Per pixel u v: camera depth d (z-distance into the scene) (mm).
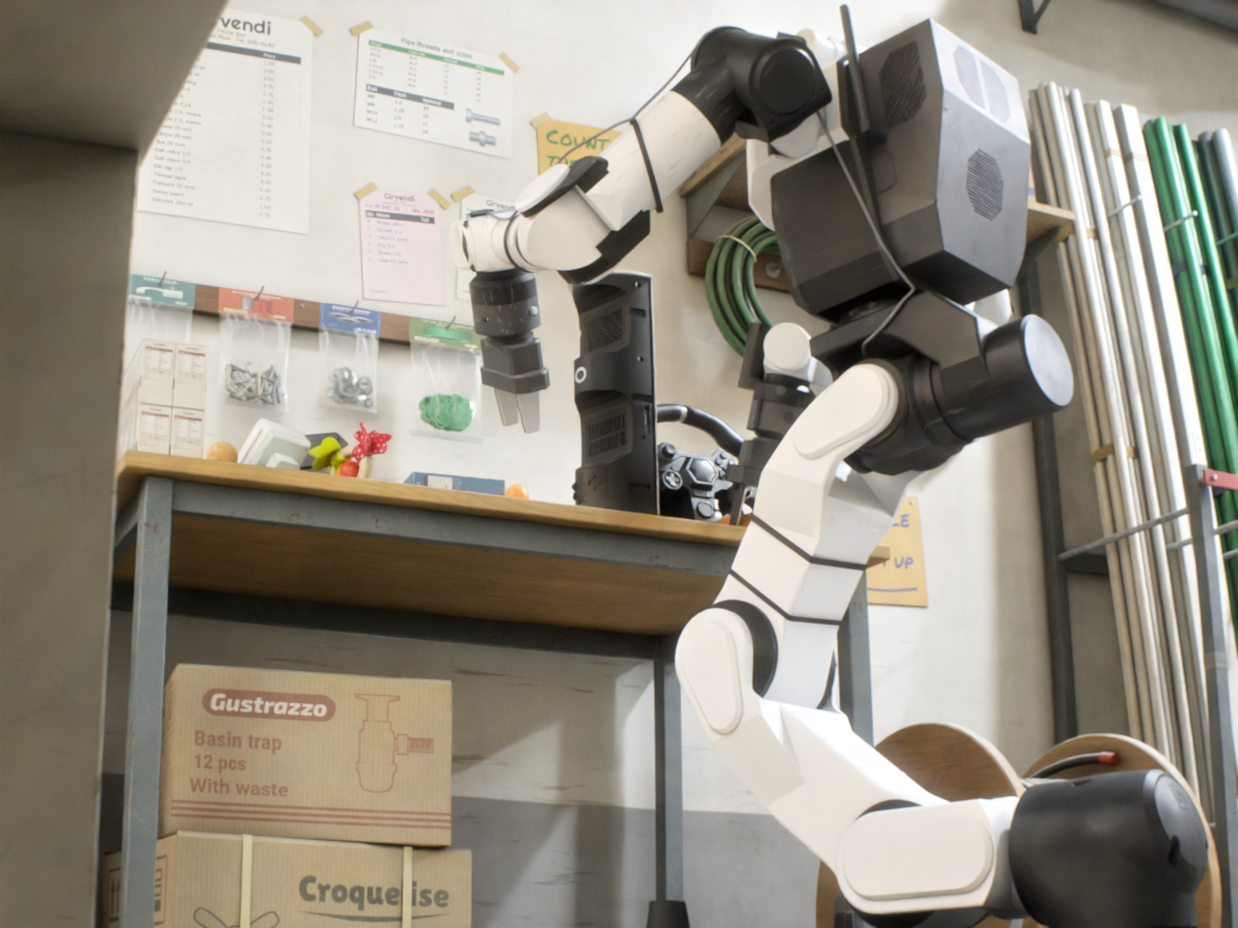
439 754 2326
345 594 2753
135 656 2117
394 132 3145
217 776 2253
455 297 3105
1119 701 3415
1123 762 2783
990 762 2577
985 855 1770
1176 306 3521
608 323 2596
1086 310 3438
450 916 2296
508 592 2724
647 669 3056
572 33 3340
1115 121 3687
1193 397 3452
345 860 2258
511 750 2932
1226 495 3426
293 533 2424
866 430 2012
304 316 2975
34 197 705
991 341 1939
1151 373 3452
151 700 2107
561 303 3177
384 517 2278
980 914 1919
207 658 2791
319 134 3092
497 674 2956
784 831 3073
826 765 2008
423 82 3193
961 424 1978
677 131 2023
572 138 3275
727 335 3185
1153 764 2715
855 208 2046
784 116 2010
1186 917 1676
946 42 2032
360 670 2875
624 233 2049
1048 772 2895
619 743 3003
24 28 632
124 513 2319
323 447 2358
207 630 2803
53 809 649
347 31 3166
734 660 2083
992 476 3433
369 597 2769
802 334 2461
